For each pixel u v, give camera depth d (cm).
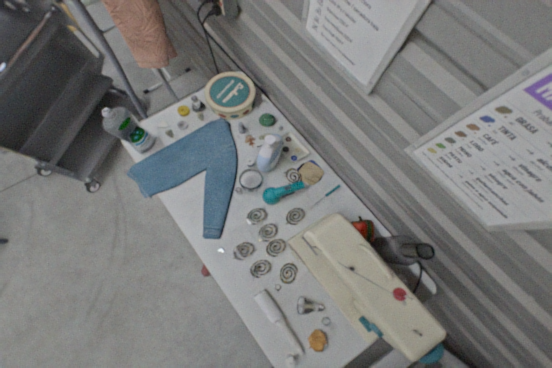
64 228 165.7
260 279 87.2
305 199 94.8
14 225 166.5
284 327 80.2
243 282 87.0
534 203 42.1
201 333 148.3
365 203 99.0
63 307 152.9
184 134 102.5
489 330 82.4
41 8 111.3
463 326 96.2
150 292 154.6
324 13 52.9
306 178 96.6
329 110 76.5
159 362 144.6
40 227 166.0
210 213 91.7
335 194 95.3
